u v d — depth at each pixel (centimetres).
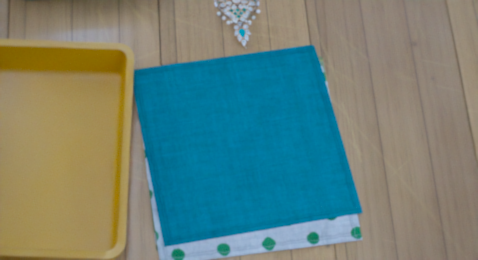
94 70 110.1
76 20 113.7
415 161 109.6
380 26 116.9
